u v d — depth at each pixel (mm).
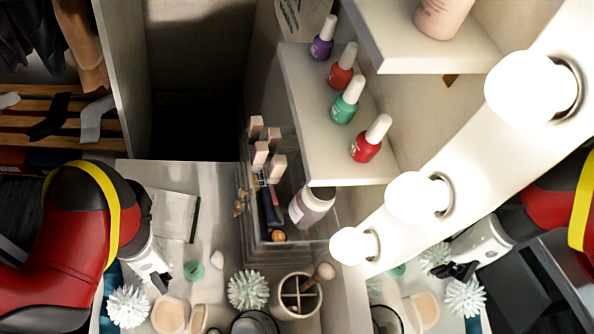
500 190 178
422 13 239
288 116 883
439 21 227
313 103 460
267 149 547
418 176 243
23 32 832
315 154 407
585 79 119
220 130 1707
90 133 1294
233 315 564
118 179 395
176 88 1721
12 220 1507
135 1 1187
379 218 344
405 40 243
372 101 446
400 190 245
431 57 227
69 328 305
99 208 357
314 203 451
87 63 913
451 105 286
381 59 238
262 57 1210
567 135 129
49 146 1283
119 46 901
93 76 1009
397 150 382
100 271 342
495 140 188
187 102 1765
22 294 288
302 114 450
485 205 191
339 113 419
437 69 232
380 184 416
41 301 292
